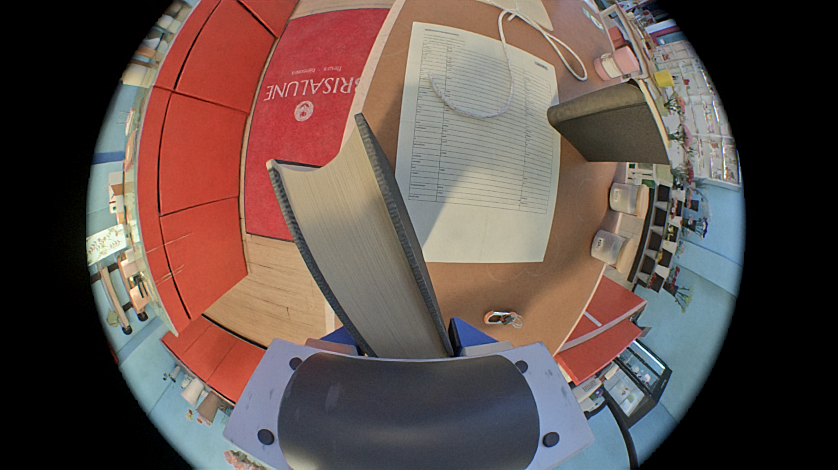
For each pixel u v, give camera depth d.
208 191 0.688
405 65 0.216
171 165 0.346
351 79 0.933
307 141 1.008
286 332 1.352
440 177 0.261
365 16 0.780
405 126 0.240
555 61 0.216
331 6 0.700
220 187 0.797
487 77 0.227
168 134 0.262
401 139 0.244
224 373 0.757
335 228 0.072
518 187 0.274
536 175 0.271
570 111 0.190
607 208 0.306
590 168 0.277
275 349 0.054
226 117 0.671
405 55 0.211
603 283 0.955
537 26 0.183
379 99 0.227
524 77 0.227
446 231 0.281
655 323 1.051
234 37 0.346
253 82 0.762
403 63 0.215
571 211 0.295
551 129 0.253
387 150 0.247
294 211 0.069
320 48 0.829
